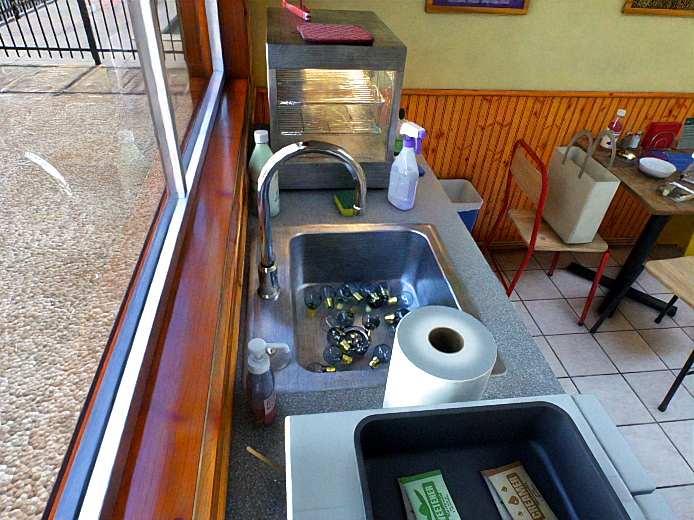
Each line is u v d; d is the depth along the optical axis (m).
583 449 0.397
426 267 1.219
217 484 0.627
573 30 2.012
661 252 2.842
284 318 0.955
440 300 1.118
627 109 2.284
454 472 0.431
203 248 0.857
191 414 0.580
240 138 1.264
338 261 1.275
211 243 0.871
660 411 1.905
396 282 1.334
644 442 1.786
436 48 1.987
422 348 0.545
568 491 0.415
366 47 1.148
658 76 2.196
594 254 2.786
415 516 0.392
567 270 2.644
